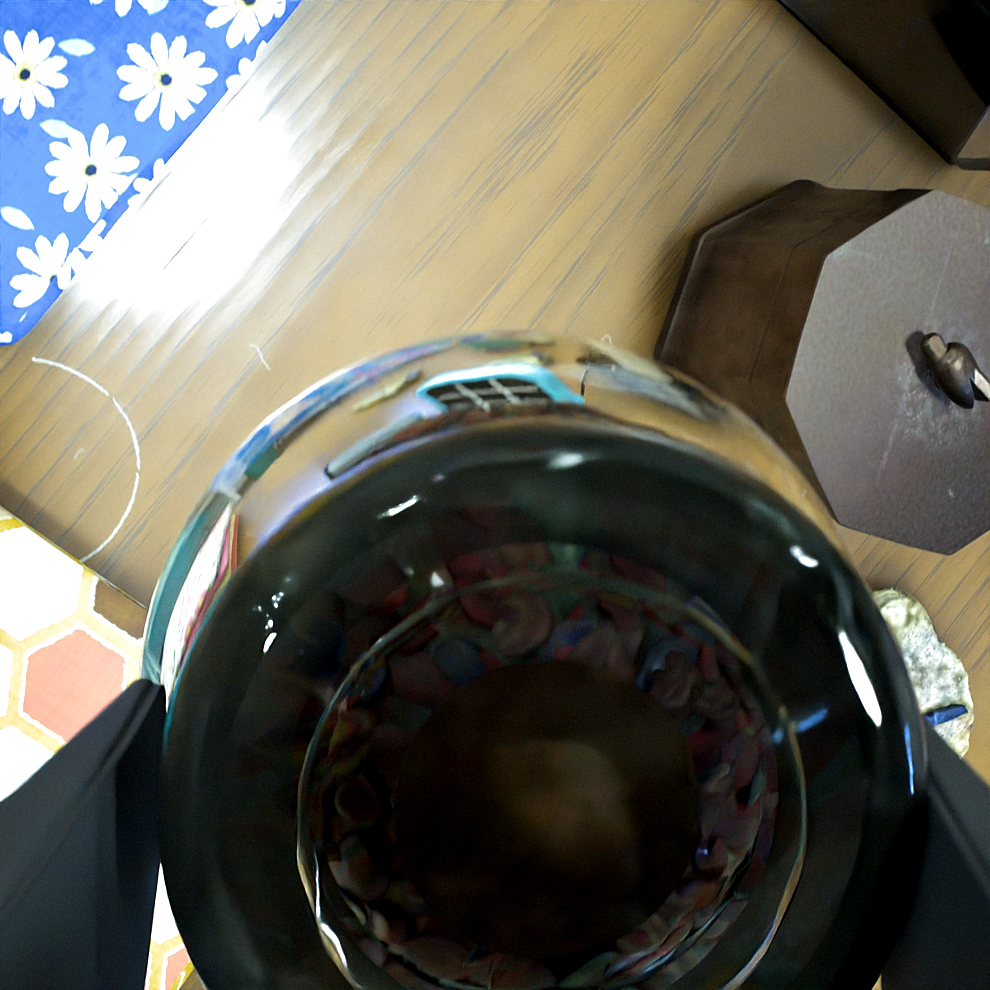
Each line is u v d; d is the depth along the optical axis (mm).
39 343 420
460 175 451
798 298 423
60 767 151
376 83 440
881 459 429
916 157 497
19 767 418
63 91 401
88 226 407
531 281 461
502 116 452
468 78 448
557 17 453
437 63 444
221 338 435
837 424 423
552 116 457
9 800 145
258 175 433
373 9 437
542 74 454
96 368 426
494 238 456
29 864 135
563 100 457
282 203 436
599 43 459
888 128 492
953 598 522
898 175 495
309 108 435
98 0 400
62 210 404
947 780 153
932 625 521
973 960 136
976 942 136
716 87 472
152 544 436
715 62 471
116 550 433
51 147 402
